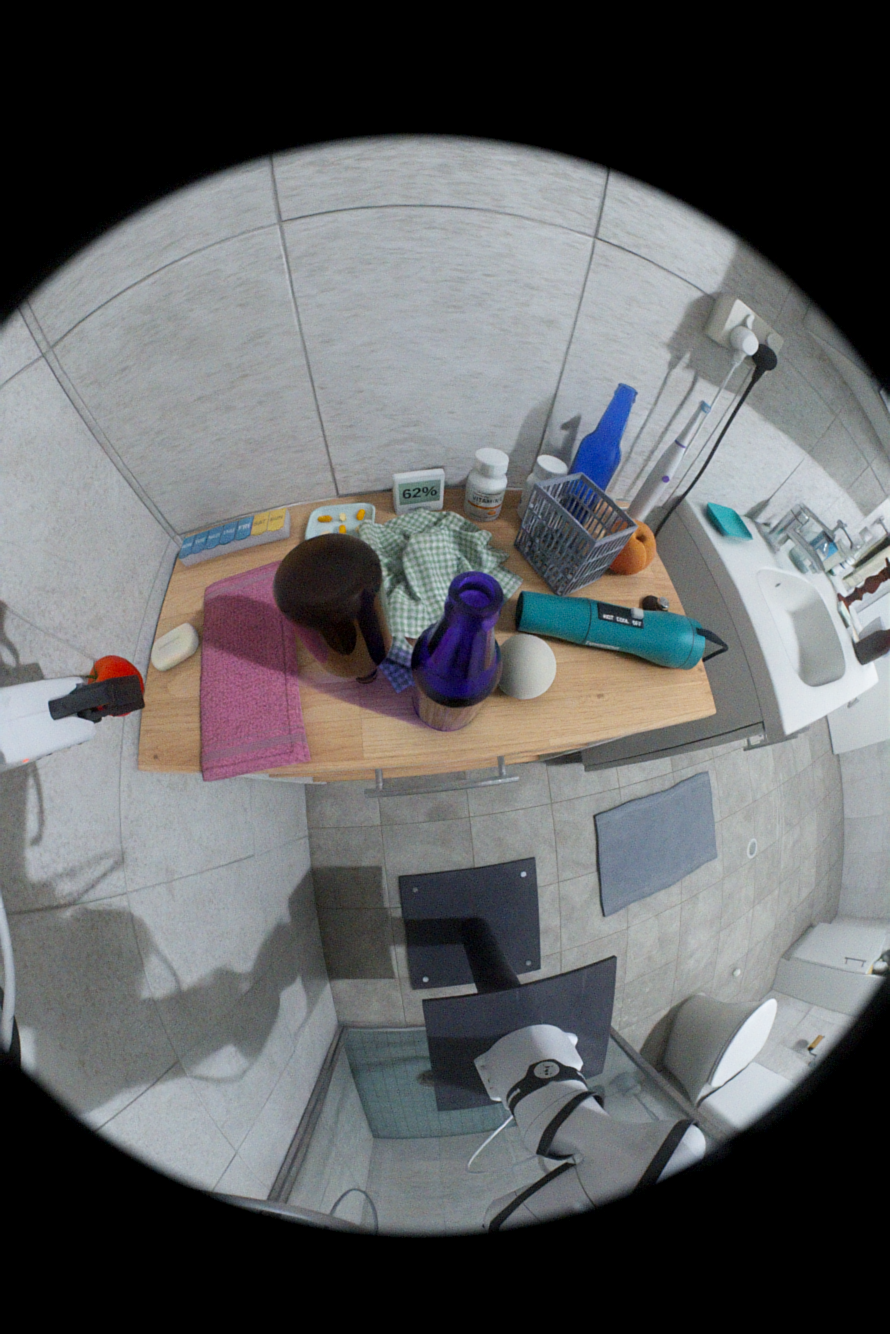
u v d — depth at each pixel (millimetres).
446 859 995
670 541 479
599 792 1054
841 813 860
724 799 1009
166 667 339
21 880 109
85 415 164
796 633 459
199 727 328
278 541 411
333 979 838
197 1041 221
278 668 335
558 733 326
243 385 233
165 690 342
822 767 994
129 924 234
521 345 220
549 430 337
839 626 338
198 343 161
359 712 334
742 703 359
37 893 123
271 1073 317
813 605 397
